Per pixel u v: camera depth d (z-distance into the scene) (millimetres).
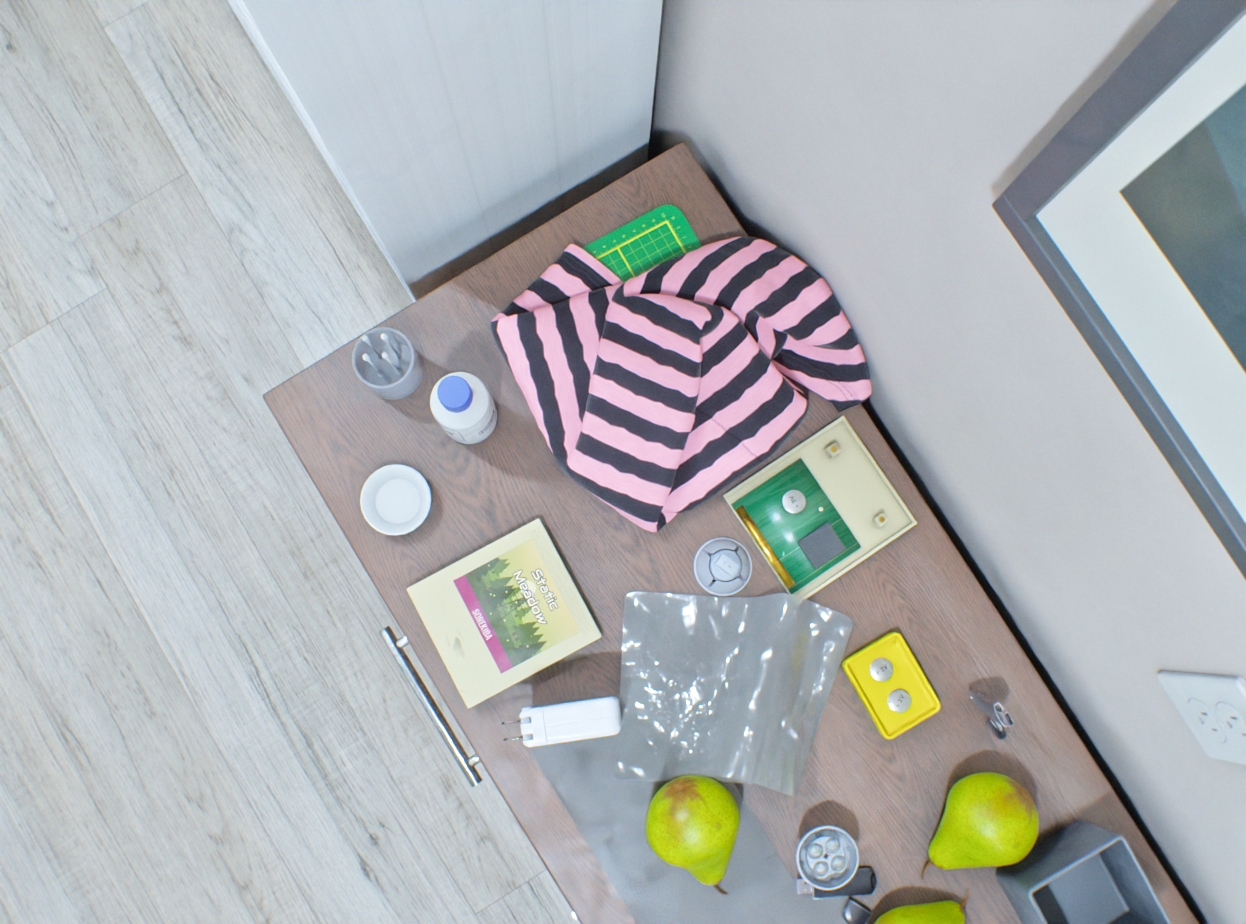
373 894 1752
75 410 1856
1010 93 595
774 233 1073
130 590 1815
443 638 1004
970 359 833
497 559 1013
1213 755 808
